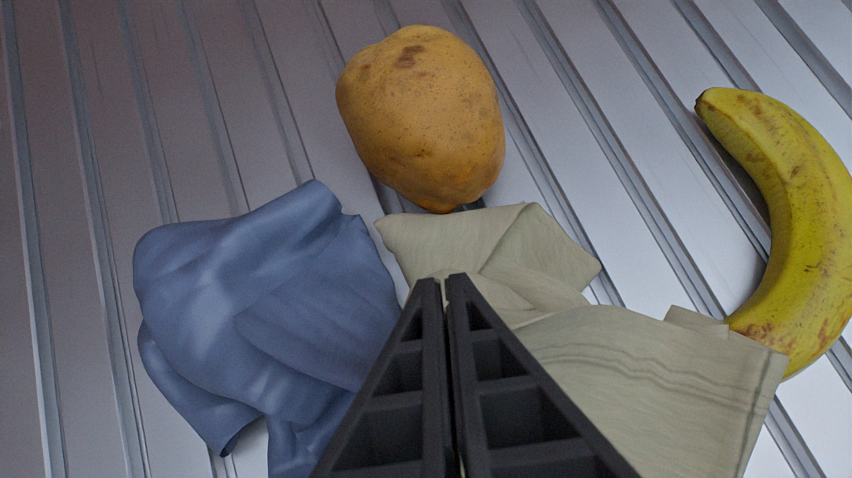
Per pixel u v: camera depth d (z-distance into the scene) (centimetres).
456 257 26.2
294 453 24.9
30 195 34.0
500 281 26.4
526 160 31.1
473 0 34.0
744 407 21.6
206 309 23.1
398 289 28.1
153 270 24.3
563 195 28.9
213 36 35.6
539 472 7.4
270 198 30.9
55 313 30.0
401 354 10.2
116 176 32.7
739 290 26.0
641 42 31.5
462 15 34.4
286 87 33.4
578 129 30.0
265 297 23.9
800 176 24.8
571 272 26.4
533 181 29.3
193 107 33.8
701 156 29.9
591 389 22.3
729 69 31.1
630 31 31.9
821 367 24.5
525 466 7.4
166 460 26.5
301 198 25.7
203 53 36.8
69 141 34.0
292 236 25.9
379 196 30.2
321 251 27.3
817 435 23.6
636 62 32.5
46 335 30.6
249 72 34.2
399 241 26.5
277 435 24.3
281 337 22.3
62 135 34.2
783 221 25.0
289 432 24.6
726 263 26.6
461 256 26.2
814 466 23.3
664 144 29.1
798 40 30.8
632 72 30.9
